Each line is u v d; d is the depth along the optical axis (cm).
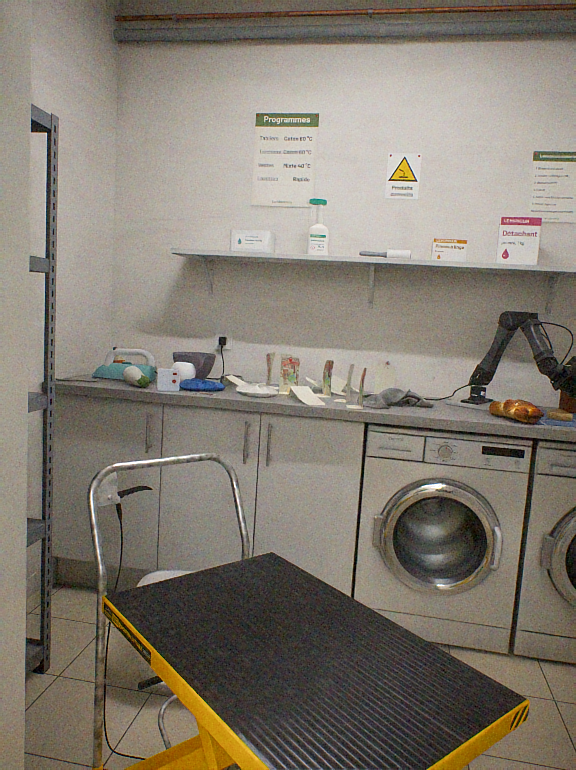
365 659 106.8
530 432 207.7
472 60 255.1
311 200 260.2
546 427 207.8
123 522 244.9
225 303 286.7
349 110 266.6
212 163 280.5
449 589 220.8
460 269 253.7
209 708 91.3
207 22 273.8
